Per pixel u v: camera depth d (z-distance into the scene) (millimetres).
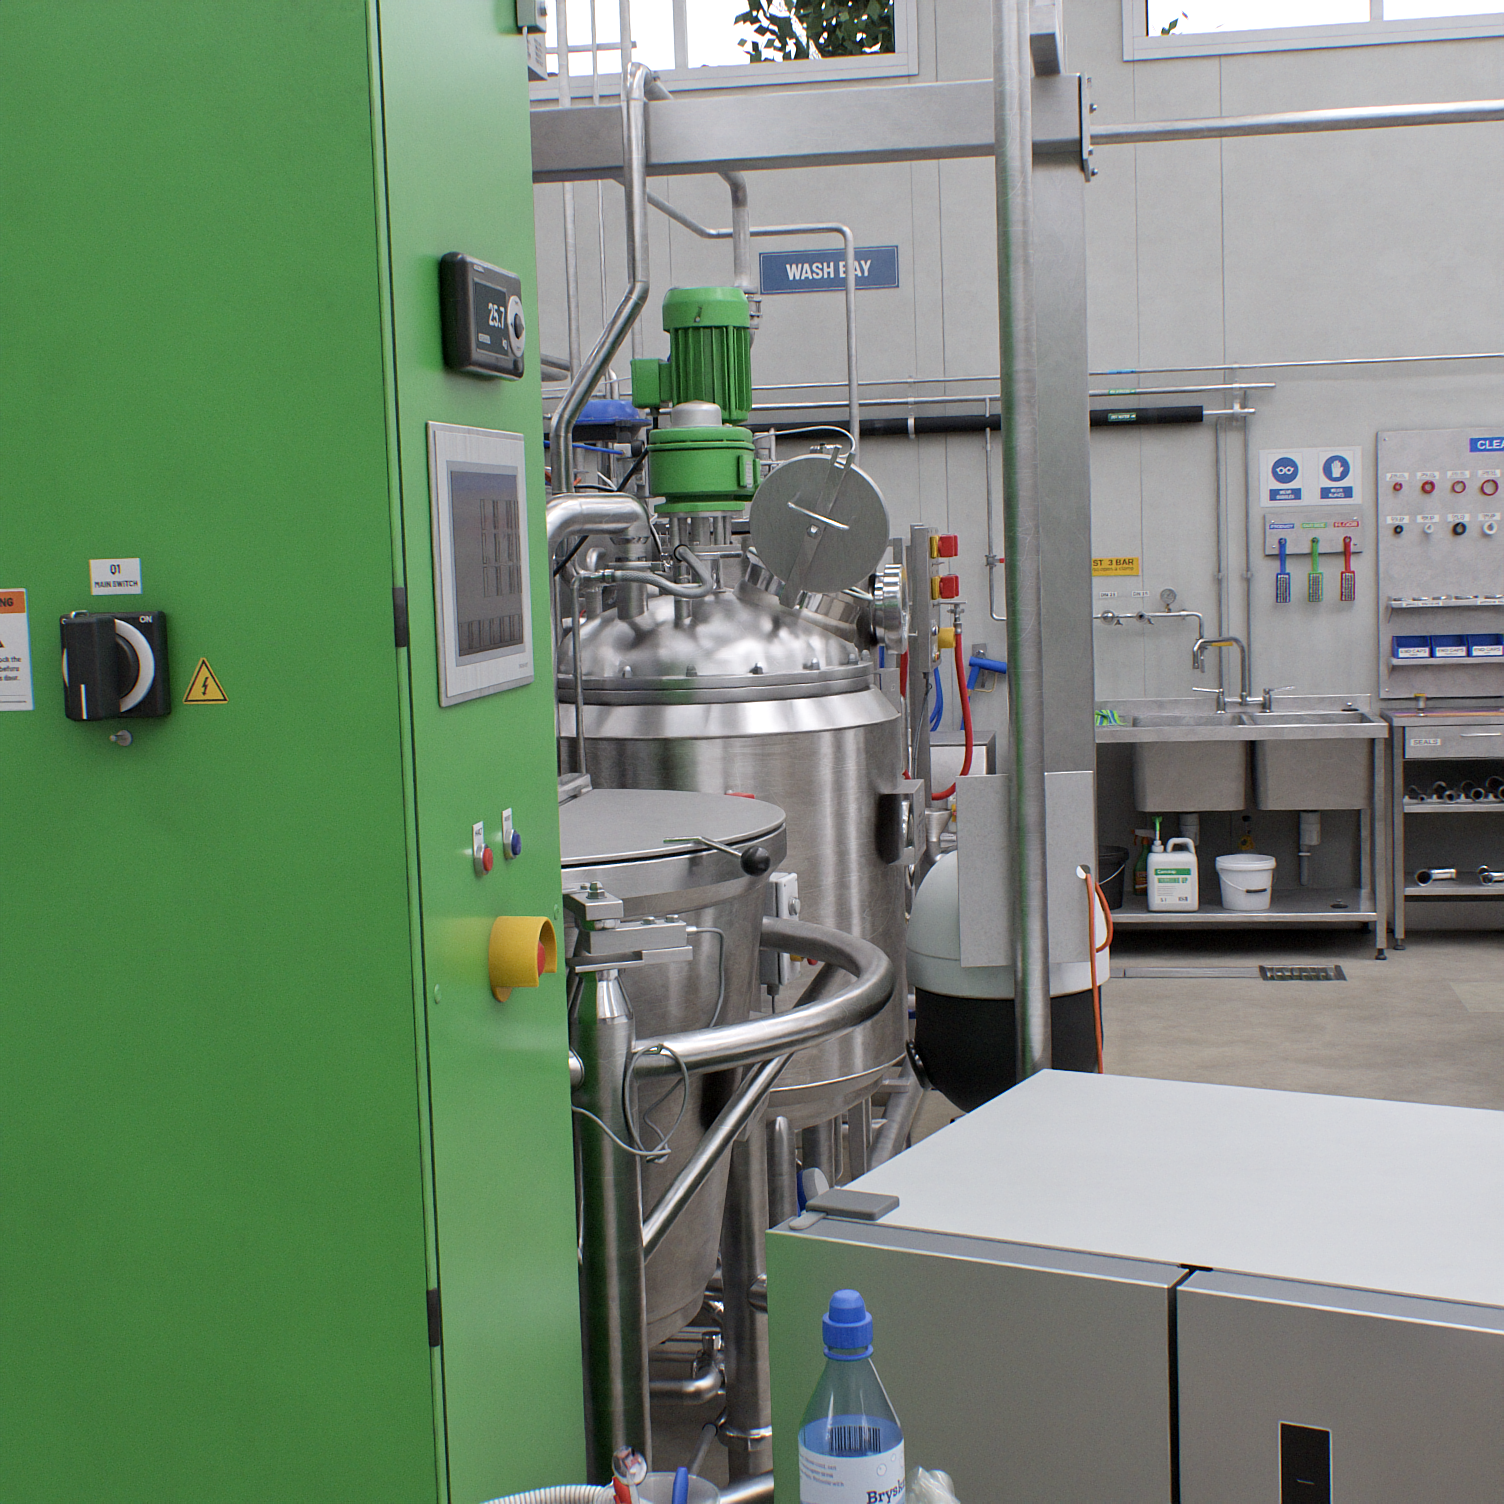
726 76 9337
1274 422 9127
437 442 1991
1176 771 8670
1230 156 9055
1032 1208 2268
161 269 1905
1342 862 9252
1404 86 8922
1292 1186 2313
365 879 1928
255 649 1924
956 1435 2138
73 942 1978
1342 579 9069
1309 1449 1970
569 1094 2437
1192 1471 2025
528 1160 2269
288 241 1885
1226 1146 2467
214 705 1935
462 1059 2054
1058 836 2890
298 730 1925
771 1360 2231
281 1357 1984
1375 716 8782
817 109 4142
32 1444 2031
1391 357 9029
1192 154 9078
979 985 2958
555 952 2211
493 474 2161
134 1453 2016
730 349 4019
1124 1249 2132
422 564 1964
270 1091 1961
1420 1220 2188
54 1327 2017
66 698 1934
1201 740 8597
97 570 1940
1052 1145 2494
